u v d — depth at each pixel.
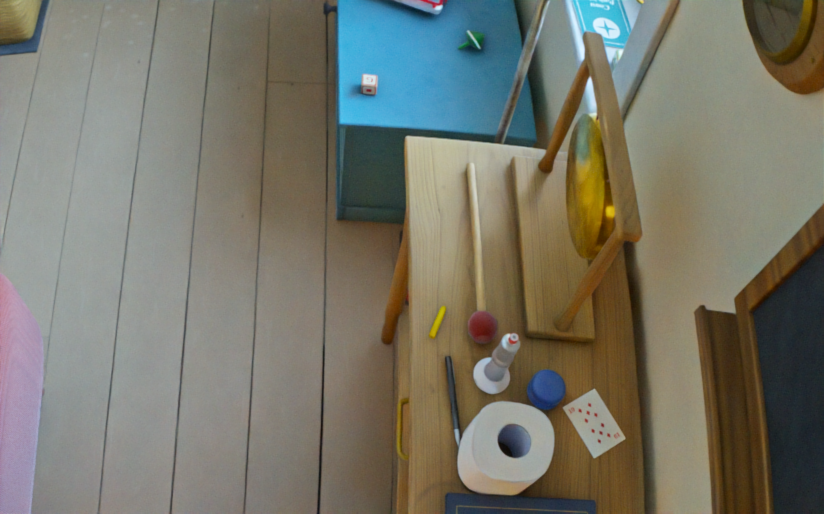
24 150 2.352
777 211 0.829
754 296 0.875
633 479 1.239
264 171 2.274
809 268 0.751
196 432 2.142
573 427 1.263
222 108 2.328
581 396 1.270
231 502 2.102
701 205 1.046
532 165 1.332
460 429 1.276
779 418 0.838
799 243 0.756
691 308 1.108
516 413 1.180
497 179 1.354
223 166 2.287
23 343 1.759
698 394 1.093
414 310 1.318
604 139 0.986
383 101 1.803
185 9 2.419
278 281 2.205
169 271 2.234
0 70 2.426
